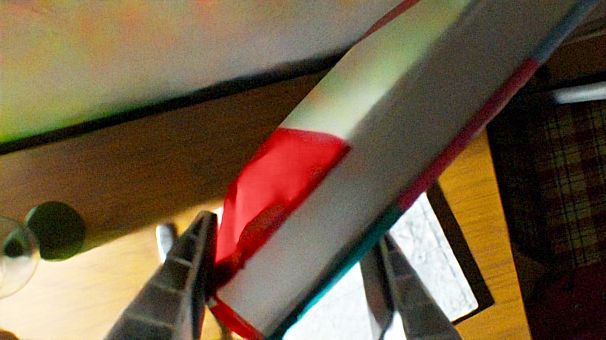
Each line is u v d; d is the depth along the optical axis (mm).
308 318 515
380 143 118
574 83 631
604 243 577
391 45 155
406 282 117
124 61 299
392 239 129
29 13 183
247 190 189
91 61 278
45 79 291
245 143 500
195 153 499
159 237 502
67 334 510
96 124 570
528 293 1281
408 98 118
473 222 518
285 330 116
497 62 121
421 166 120
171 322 109
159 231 501
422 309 109
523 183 621
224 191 504
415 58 116
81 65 281
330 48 461
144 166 498
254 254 113
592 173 569
